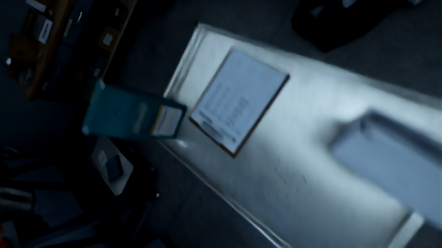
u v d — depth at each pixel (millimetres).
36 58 1741
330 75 501
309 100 518
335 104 487
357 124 306
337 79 492
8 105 2084
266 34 1511
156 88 2024
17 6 1798
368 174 257
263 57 596
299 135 518
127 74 2293
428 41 1052
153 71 2081
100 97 476
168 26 2061
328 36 1142
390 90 436
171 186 1762
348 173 456
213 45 694
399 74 1093
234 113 613
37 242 997
